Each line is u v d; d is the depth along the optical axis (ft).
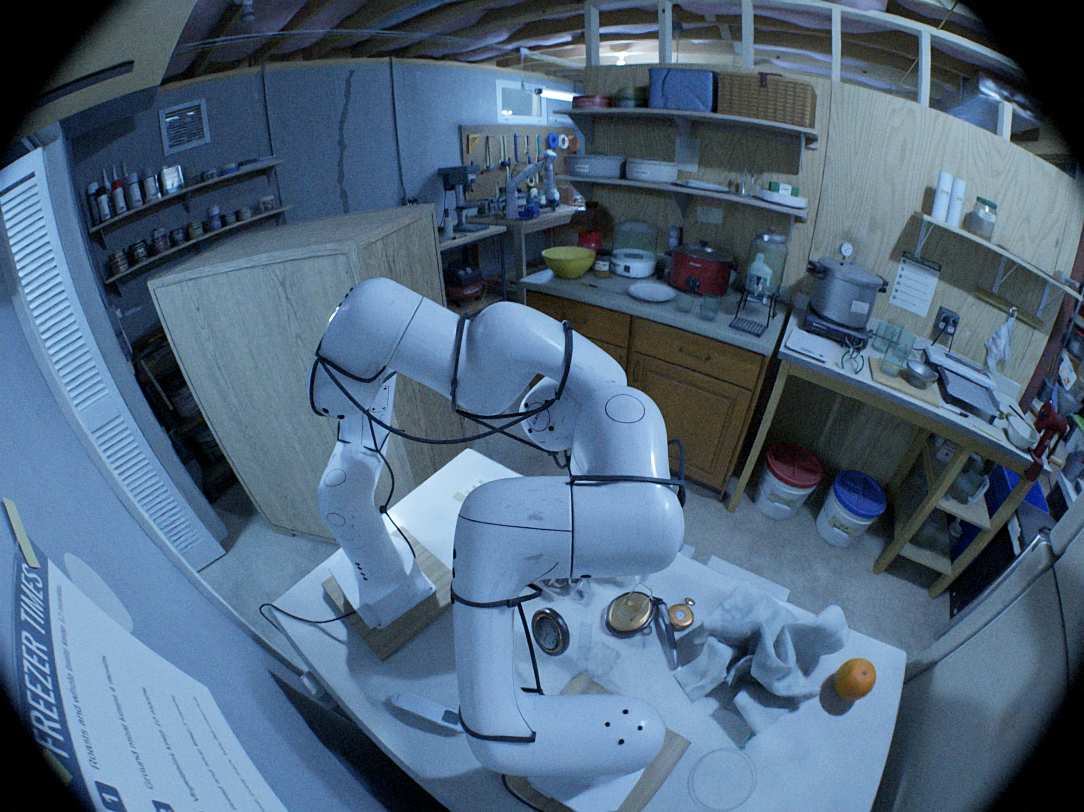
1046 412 2.295
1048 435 2.321
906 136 3.177
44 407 0.833
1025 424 2.742
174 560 1.693
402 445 4.128
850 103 3.439
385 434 1.975
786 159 4.511
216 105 4.830
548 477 1.023
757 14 4.153
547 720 0.926
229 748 0.761
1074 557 0.656
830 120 3.773
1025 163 2.031
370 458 1.872
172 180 4.576
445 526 2.694
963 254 3.423
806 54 5.592
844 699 1.471
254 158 5.736
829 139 3.945
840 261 4.334
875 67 4.761
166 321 3.565
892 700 1.418
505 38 6.955
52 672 0.292
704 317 5.077
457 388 1.296
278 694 1.769
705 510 6.250
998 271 3.110
